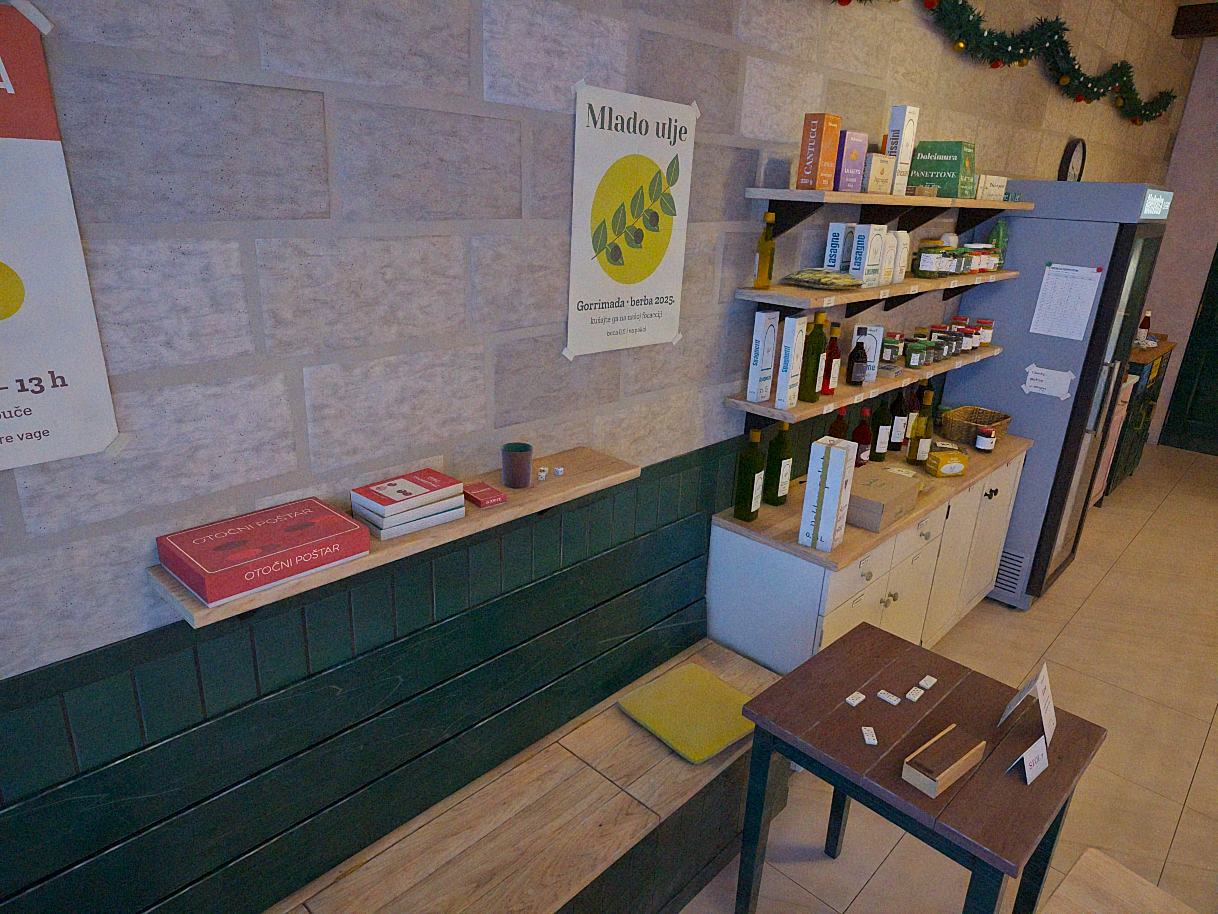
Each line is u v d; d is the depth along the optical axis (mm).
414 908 1578
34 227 1056
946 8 2630
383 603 1650
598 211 1804
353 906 1576
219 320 1264
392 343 1507
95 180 1094
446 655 1788
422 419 1602
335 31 1279
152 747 1350
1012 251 3433
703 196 2074
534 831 1777
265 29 1203
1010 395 3564
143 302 1177
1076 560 4352
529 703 2008
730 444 2485
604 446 2047
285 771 1537
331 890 1608
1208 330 6193
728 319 2311
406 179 1435
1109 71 4166
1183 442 6459
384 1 1325
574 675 2120
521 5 1519
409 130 1416
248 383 1324
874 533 2438
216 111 1181
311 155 1300
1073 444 3432
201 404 1277
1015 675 3257
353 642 1621
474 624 1835
